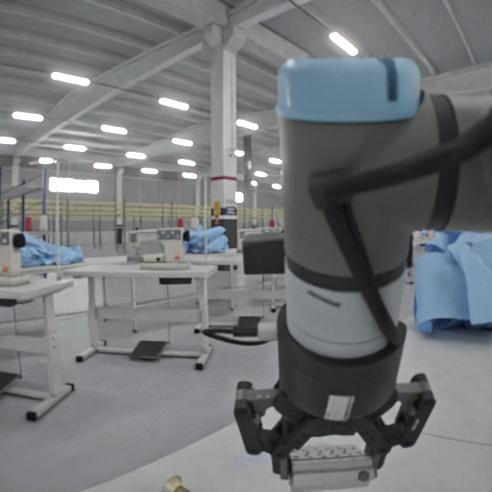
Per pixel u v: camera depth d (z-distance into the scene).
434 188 0.135
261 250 0.266
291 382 0.201
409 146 0.133
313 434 0.231
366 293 0.152
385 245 0.154
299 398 0.200
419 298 0.985
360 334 0.173
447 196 0.135
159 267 2.885
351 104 0.129
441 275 0.973
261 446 0.253
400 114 0.131
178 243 2.920
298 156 0.149
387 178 0.115
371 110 0.129
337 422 0.232
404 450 0.449
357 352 0.178
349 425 0.221
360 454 0.266
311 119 0.137
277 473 0.273
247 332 0.213
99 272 2.779
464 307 0.919
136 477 0.406
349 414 0.190
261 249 0.266
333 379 0.180
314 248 0.161
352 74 0.125
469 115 0.130
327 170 0.142
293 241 0.171
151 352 2.988
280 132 0.159
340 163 0.139
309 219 0.157
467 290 0.854
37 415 1.824
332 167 0.141
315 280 0.168
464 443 0.438
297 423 0.235
